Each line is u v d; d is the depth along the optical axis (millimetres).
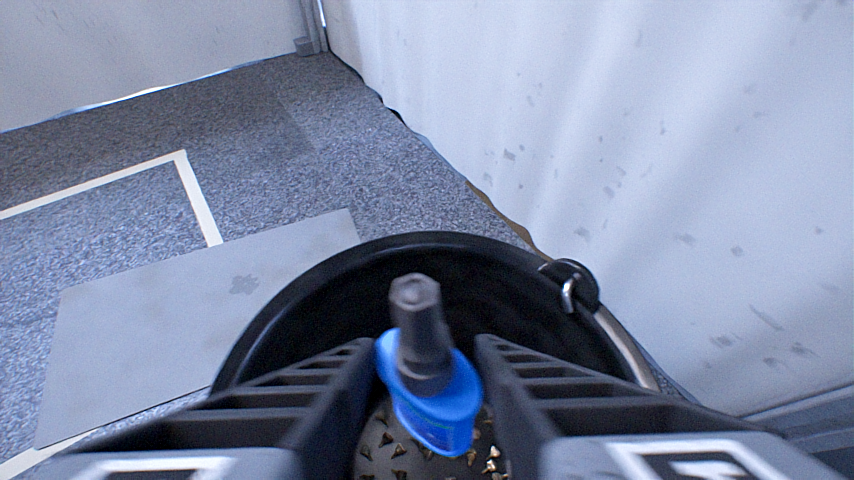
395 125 850
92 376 501
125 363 512
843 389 310
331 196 713
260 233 652
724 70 310
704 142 347
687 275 433
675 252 435
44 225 656
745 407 445
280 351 292
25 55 759
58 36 762
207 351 524
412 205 703
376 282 341
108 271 603
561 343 323
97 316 552
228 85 933
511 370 86
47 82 806
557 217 571
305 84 943
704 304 427
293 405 77
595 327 284
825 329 334
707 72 324
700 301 430
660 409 66
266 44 990
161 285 586
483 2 503
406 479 434
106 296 572
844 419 317
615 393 77
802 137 293
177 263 611
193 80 943
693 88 339
